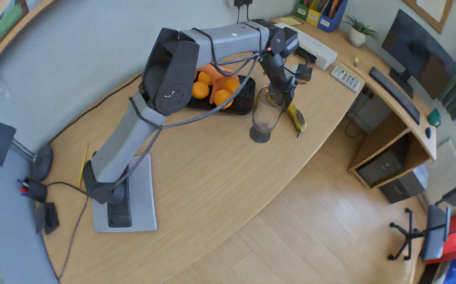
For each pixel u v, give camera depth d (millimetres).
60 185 383
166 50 243
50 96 406
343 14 923
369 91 1097
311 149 470
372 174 938
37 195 300
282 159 455
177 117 530
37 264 152
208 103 554
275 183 421
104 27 427
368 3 687
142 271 289
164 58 264
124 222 338
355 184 1096
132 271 284
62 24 292
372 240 824
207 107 527
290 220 997
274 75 424
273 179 426
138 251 318
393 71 736
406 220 828
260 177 430
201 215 379
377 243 798
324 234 921
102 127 511
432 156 423
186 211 383
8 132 172
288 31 381
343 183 1110
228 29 274
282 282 765
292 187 1120
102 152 270
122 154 262
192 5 605
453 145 432
